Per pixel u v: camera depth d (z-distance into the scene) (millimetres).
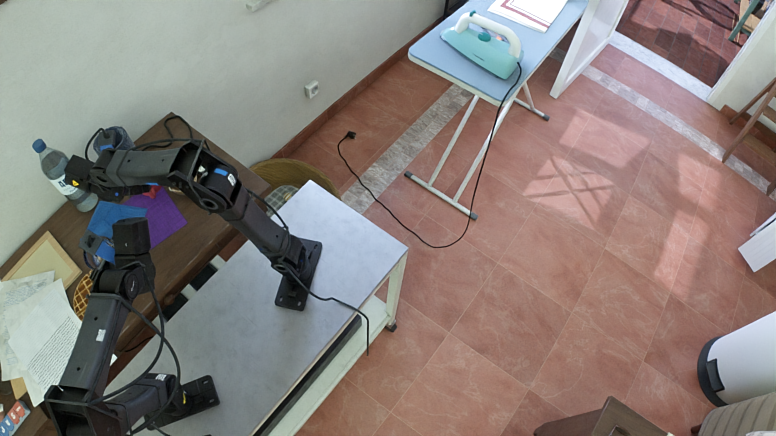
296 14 1634
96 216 1155
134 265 727
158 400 754
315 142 2230
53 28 884
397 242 1147
